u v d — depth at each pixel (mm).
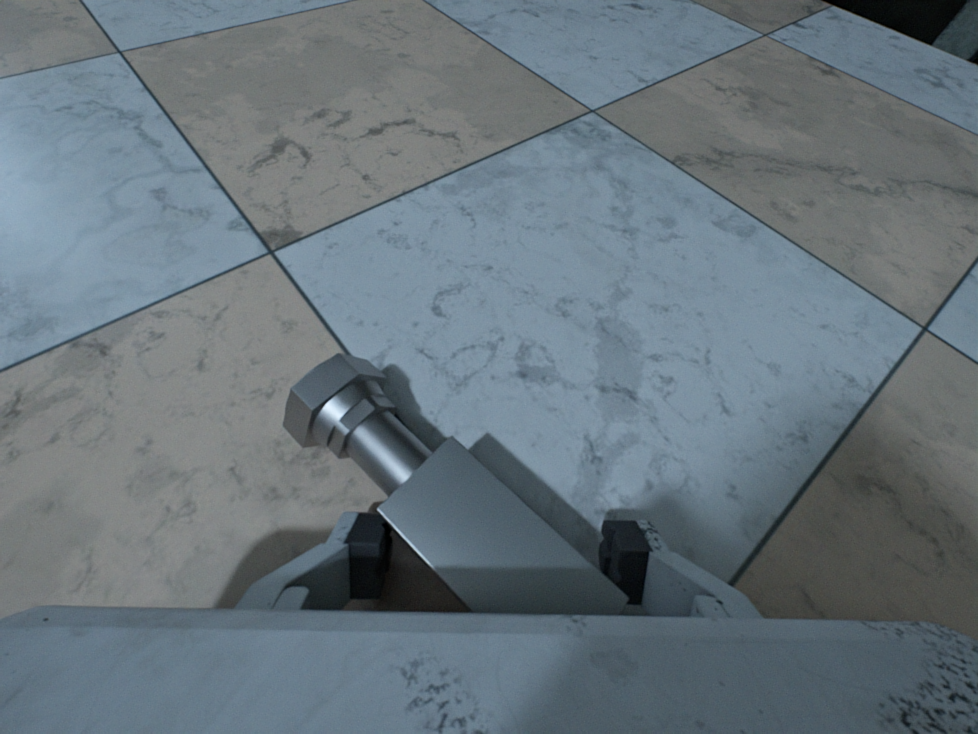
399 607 131
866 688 74
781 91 324
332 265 201
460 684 71
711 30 373
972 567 150
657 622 86
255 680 69
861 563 148
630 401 175
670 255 221
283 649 75
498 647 78
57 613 80
